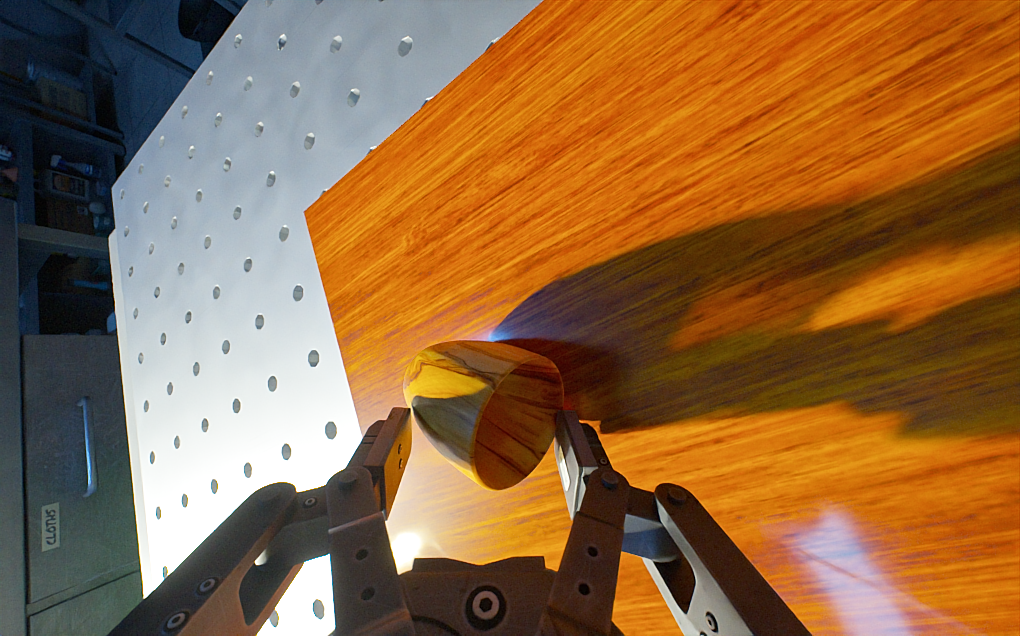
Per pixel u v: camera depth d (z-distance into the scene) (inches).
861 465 4.64
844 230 4.87
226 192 12.07
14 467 24.13
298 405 9.71
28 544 23.43
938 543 4.29
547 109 6.95
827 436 4.80
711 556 3.34
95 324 95.86
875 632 4.48
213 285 12.05
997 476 4.12
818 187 5.02
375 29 9.33
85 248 32.98
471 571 3.14
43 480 24.95
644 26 6.23
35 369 26.72
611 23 6.50
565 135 6.75
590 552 3.16
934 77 4.57
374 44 9.31
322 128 10.03
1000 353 4.17
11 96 87.70
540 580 3.06
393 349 8.29
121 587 25.86
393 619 2.45
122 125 107.01
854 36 4.95
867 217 4.77
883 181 4.72
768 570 4.99
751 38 5.50
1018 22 4.28
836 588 4.67
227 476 10.96
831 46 5.06
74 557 24.70
